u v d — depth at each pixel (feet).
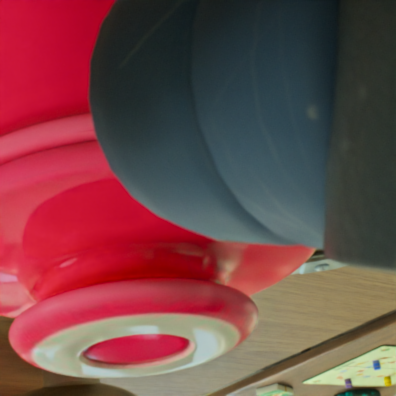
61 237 0.600
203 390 2.318
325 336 1.982
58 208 0.572
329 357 6.272
